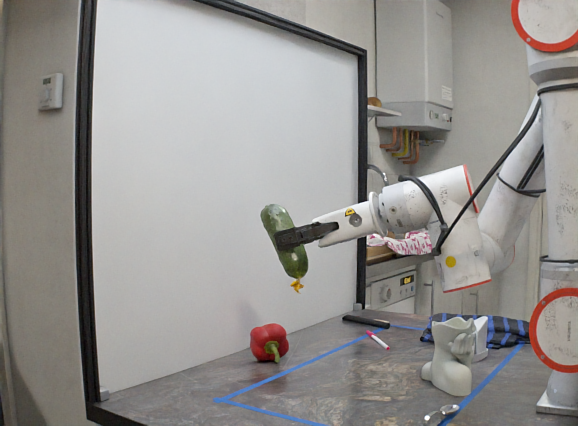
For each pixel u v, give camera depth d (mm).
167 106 1106
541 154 922
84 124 927
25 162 1645
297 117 1462
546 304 787
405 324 1552
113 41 990
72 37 1508
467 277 927
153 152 1083
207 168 1205
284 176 1426
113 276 1014
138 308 1063
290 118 1438
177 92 1126
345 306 1692
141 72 1048
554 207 798
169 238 1124
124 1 1003
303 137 1487
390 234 2326
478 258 934
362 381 1106
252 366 1198
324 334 1458
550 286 794
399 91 3260
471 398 993
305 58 1483
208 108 1200
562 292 772
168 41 1099
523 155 961
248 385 1082
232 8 1214
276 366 1200
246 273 1320
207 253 1213
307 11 2787
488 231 1004
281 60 1399
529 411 913
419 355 1268
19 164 1664
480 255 937
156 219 1095
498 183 999
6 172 1709
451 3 3520
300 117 1473
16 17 1672
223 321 1260
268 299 1389
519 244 3369
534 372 1113
